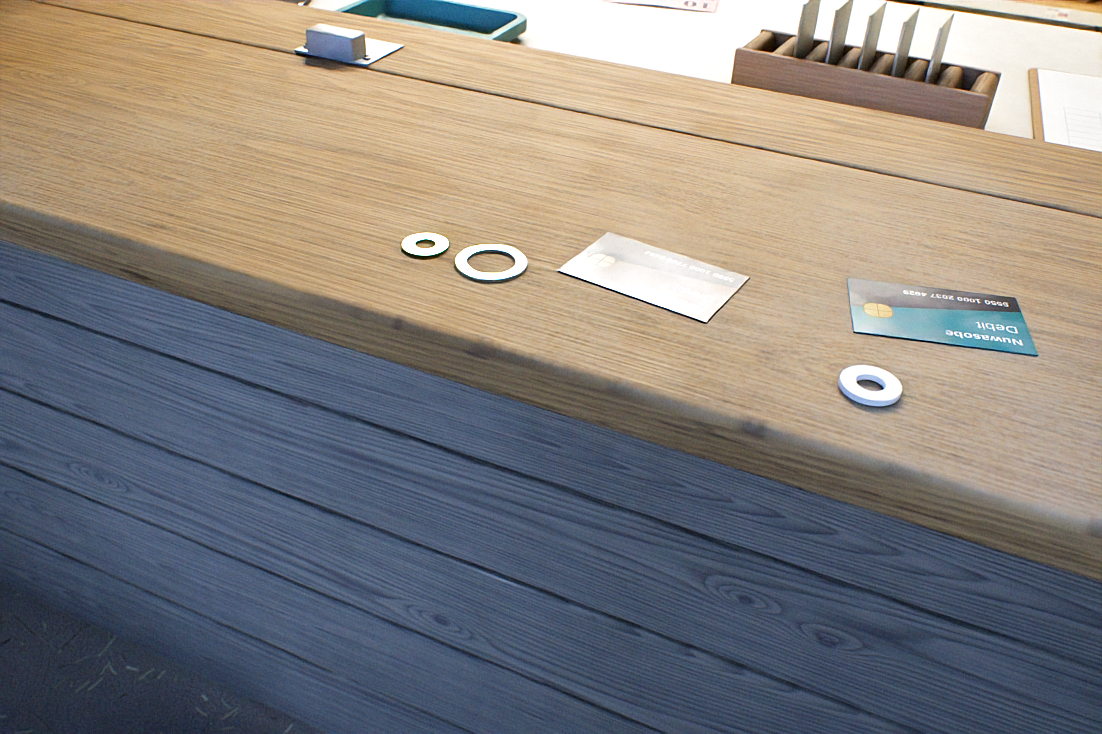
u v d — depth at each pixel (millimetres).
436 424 946
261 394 1034
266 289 503
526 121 689
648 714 1037
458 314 482
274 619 1257
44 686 1420
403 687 1211
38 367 1186
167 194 576
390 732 1280
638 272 521
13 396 1244
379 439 992
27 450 1299
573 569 970
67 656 1464
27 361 1189
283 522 1137
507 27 933
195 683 1434
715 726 1002
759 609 893
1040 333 488
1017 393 446
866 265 538
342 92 721
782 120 709
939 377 454
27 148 621
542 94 734
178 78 732
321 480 1066
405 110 697
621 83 760
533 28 1007
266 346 991
